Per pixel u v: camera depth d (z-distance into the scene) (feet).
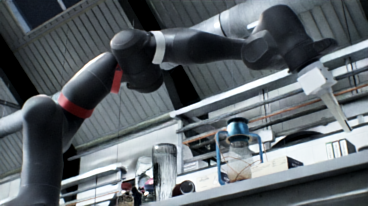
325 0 22.668
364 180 3.458
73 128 4.780
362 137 12.345
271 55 4.075
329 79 3.916
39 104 4.336
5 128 35.094
